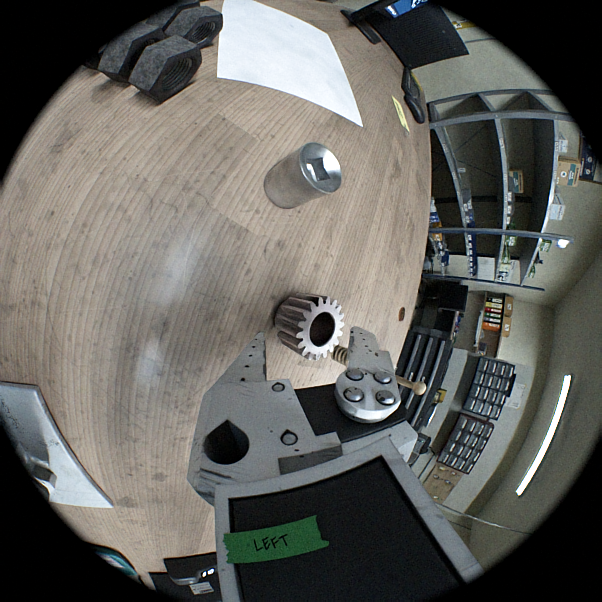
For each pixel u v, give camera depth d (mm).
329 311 141
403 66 351
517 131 355
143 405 94
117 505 53
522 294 1774
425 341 1293
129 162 66
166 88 53
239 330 140
